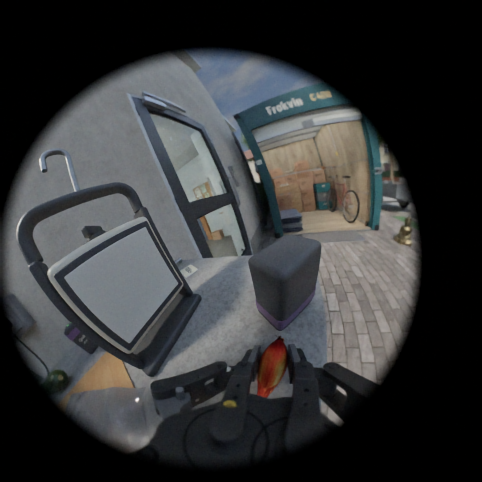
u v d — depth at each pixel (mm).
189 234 699
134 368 114
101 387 73
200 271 328
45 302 133
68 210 204
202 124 850
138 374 104
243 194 1589
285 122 773
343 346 316
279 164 2742
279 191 2740
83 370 99
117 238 102
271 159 2773
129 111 258
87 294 68
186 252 672
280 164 2724
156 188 507
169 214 580
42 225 131
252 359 70
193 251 718
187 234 683
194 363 111
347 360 237
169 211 580
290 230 1922
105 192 102
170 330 157
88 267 72
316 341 74
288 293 76
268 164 2941
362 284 490
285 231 2006
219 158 1100
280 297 80
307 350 73
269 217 3445
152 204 497
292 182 2492
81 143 161
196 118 757
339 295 595
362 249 709
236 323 147
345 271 709
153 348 131
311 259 75
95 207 288
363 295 428
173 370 107
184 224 669
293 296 81
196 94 748
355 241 866
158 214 527
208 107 1010
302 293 88
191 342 143
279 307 86
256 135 1137
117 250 100
